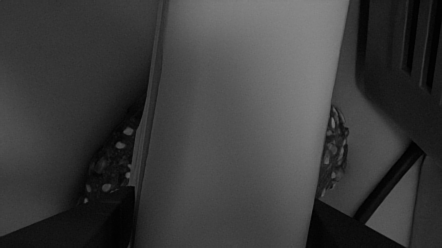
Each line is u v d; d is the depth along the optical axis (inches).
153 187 6.87
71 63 11.58
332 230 7.05
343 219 7.36
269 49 6.54
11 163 12.12
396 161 16.65
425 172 17.09
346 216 7.45
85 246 6.46
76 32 11.31
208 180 6.77
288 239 7.00
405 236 18.55
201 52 6.51
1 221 12.69
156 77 6.84
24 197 12.63
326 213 7.51
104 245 7.07
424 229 18.19
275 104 6.66
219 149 6.71
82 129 12.37
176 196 6.80
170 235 6.89
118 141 12.18
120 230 7.63
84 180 13.00
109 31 11.56
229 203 6.83
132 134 12.05
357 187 16.55
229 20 6.46
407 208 17.89
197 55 6.52
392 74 12.84
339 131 13.80
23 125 11.82
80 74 11.76
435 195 17.51
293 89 6.64
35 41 11.09
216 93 6.60
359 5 13.55
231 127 6.67
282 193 6.86
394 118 13.31
